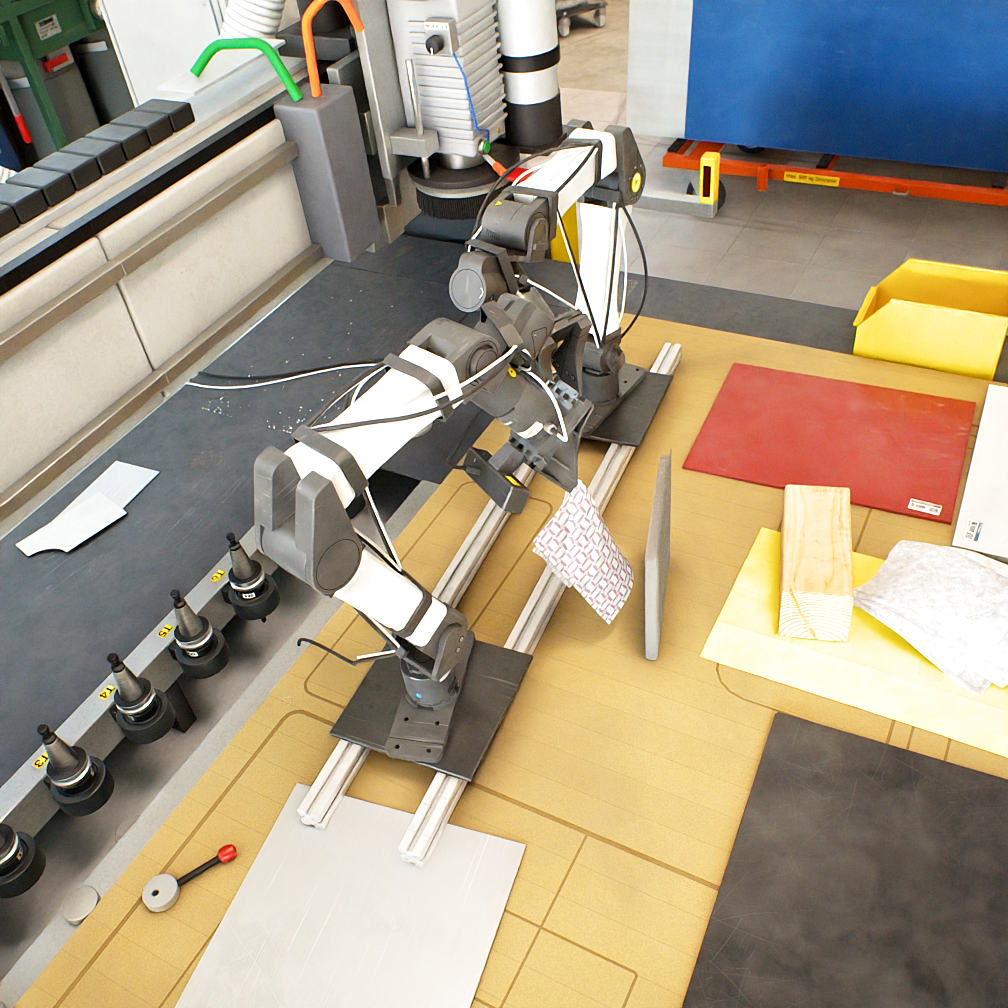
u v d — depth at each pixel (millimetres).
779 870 1079
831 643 1301
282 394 1885
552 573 1409
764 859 1090
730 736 1215
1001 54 3282
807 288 3514
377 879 1125
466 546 1461
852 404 1650
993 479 1478
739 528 1474
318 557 928
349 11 1451
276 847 1168
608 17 5911
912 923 1023
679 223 3962
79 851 1377
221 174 1444
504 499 1098
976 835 1084
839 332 1838
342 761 1210
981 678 1229
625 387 1678
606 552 1264
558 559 1224
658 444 1636
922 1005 965
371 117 1611
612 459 1577
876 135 3599
